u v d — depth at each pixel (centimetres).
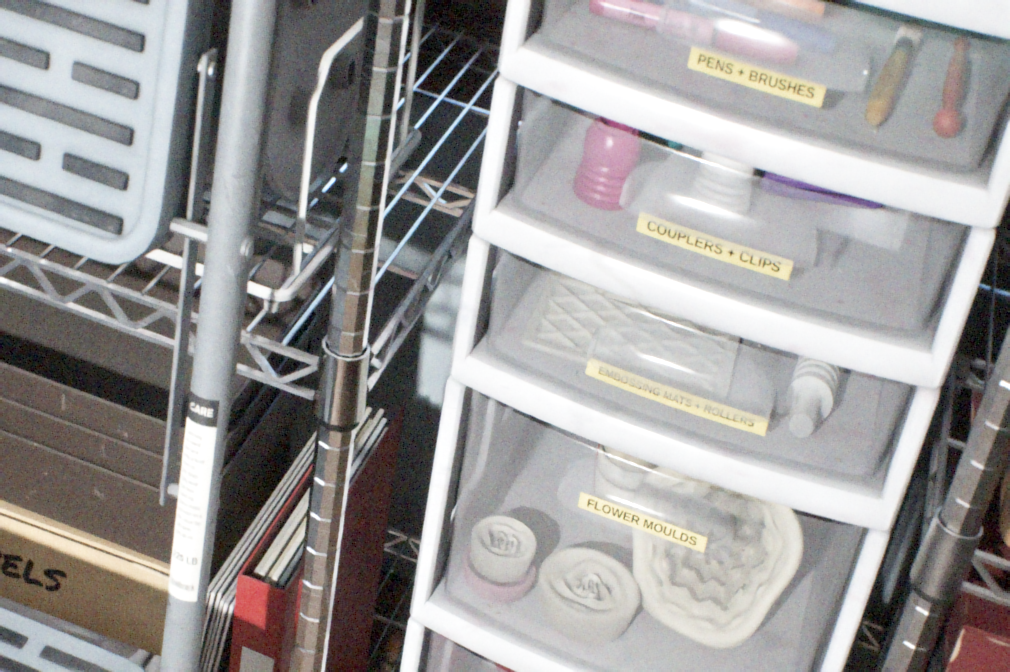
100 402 109.4
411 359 163.4
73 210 84.0
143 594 116.6
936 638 103.0
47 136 83.5
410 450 168.7
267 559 117.0
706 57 93.9
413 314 108.3
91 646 96.0
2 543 118.6
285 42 101.3
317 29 106.3
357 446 128.7
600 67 97.8
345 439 101.6
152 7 79.6
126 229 83.8
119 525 114.9
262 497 133.0
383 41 87.7
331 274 162.0
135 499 113.0
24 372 110.5
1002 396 93.2
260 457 123.9
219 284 83.7
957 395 145.1
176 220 84.3
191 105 82.5
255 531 121.3
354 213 93.2
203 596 90.9
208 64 81.5
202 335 85.0
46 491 115.7
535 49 98.6
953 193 93.3
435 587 122.8
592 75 97.2
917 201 93.9
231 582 117.3
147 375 123.2
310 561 106.7
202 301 84.6
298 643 110.6
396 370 164.6
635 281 101.8
